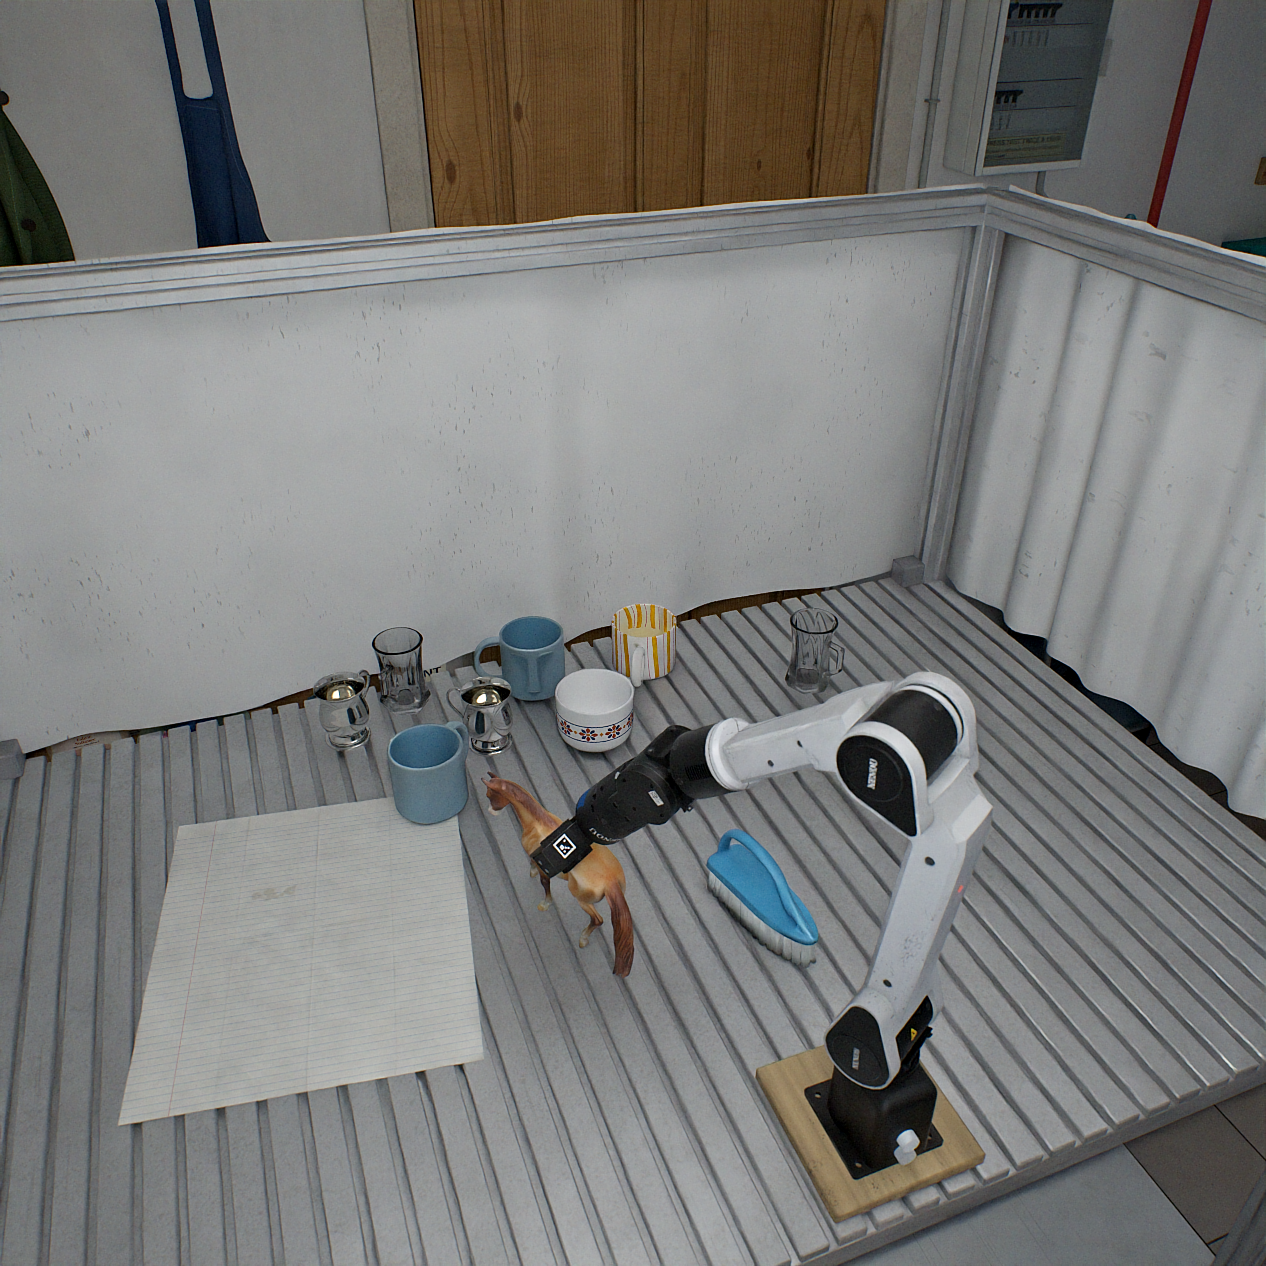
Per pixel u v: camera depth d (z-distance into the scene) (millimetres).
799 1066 1002
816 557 1724
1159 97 2214
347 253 1187
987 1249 1488
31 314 1106
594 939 1145
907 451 1689
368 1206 907
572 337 1400
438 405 1386
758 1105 997
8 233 1479
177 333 1221
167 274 1133
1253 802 1295
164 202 1649
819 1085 981
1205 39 2185
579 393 1446
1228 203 2422
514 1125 980
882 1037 838
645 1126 979
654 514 1578
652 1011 1069
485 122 1760
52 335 1172
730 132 1924
